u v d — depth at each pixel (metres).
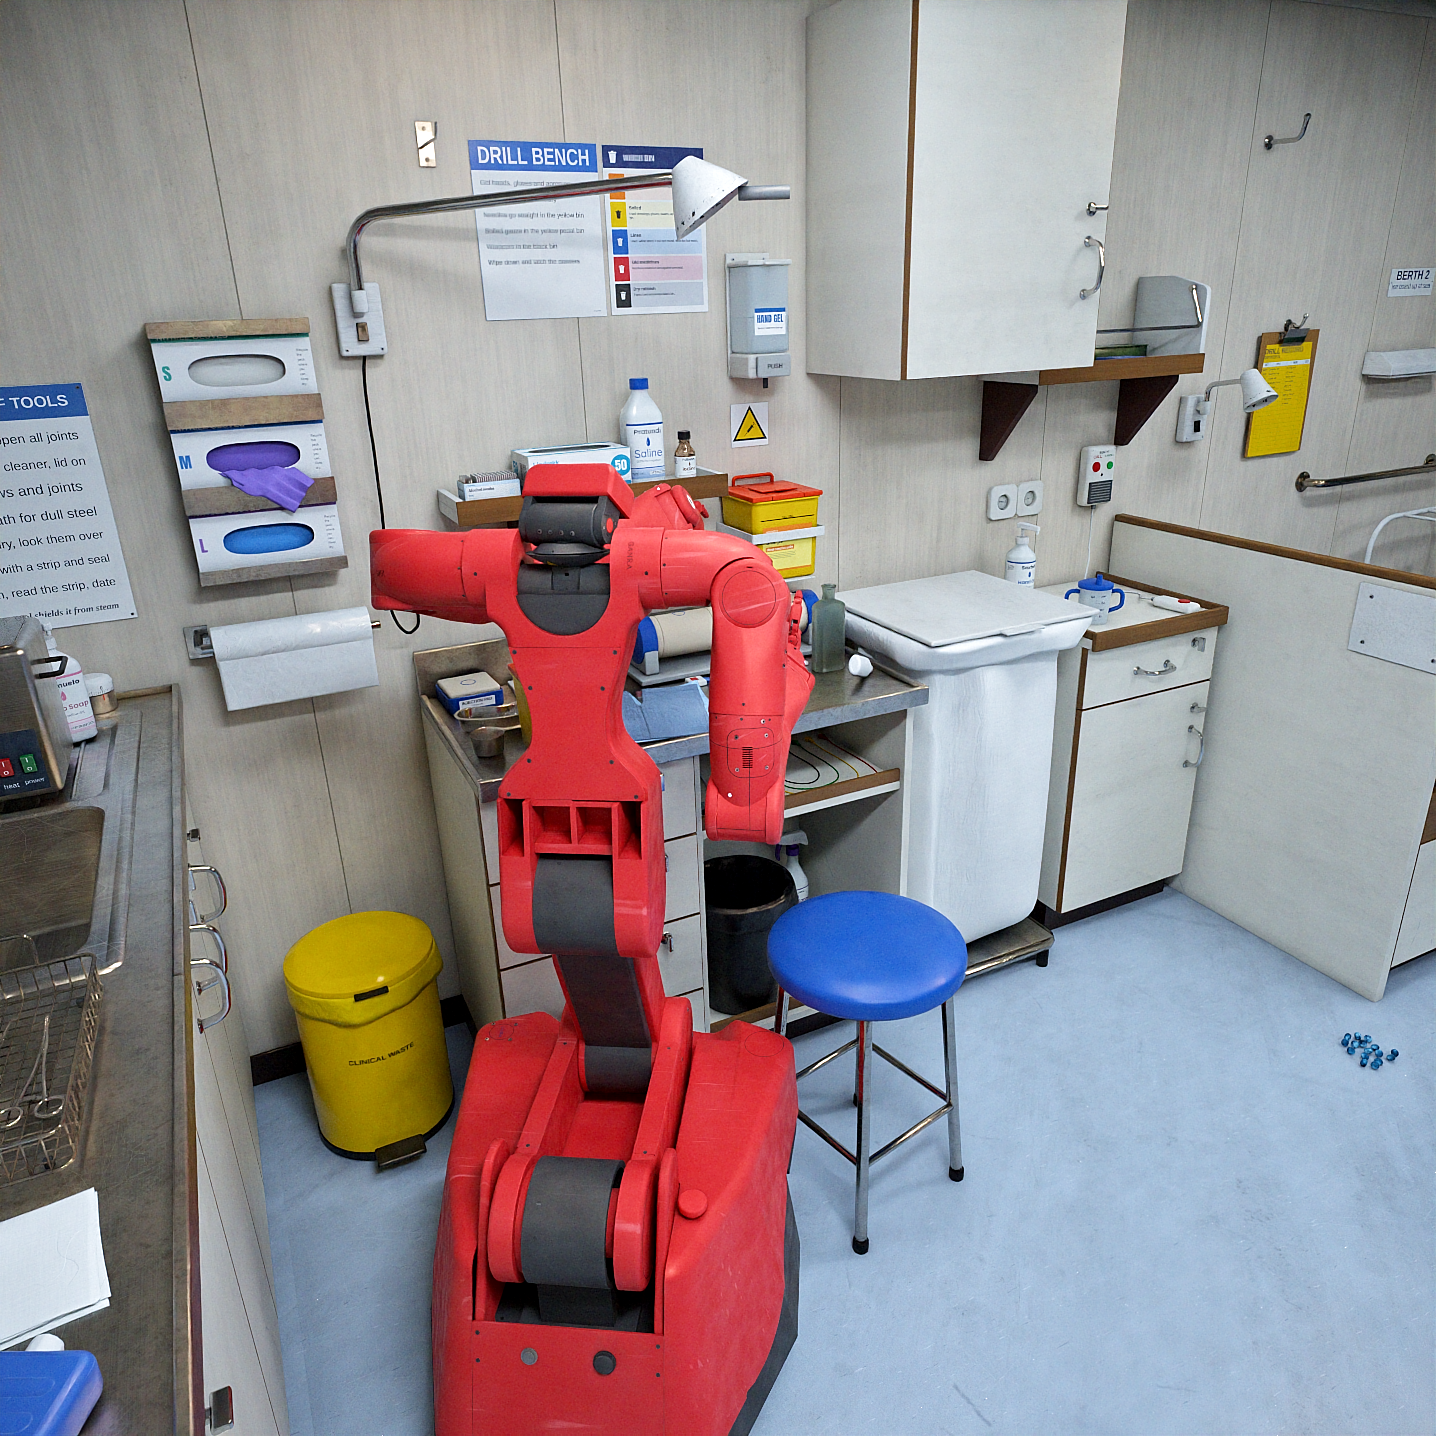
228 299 1.774
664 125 1.995
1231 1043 2.278
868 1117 1.732
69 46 1.581
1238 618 2.523
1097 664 2.393
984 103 1.867
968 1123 2.082
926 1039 2.320
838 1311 1.705
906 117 1.835
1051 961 2.575
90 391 1.729
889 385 2.391
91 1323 0.714
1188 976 2.502
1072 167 1.989
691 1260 1.367
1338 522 3.246
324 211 1.794
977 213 1.931
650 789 1.365
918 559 2.583
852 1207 1.899
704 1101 1.627
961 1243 1.820
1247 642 2.513
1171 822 2.697
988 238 1.958
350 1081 1.967
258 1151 1.919
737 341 2.149
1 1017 1.031
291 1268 1.814
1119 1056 2.250
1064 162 1.978
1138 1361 1.611
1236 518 3.038
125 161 1.654
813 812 2.579
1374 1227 1.825
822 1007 1.669
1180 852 2.754
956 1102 1.886
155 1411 0.655
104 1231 0.785
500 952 1.865
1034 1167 1.973
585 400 2.095
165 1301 0.728
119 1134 0.878
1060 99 1.932
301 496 1.832
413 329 1.915
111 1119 0.895
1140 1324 1.668
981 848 2.363
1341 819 2.378
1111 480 2.726
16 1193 0.822
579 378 2.076
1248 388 2.620
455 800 1.955
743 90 2.039
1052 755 2.534
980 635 2.127
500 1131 1.581
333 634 1.930
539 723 1.336
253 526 1.847
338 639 1.937
